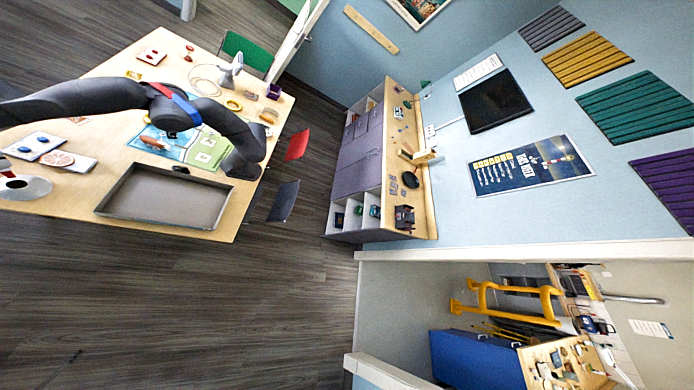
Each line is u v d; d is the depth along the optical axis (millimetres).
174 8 2230
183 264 1486
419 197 1956
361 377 1686
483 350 2105
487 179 1645
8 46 1419
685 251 881
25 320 1050
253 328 1569
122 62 1093
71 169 811
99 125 934
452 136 2126
